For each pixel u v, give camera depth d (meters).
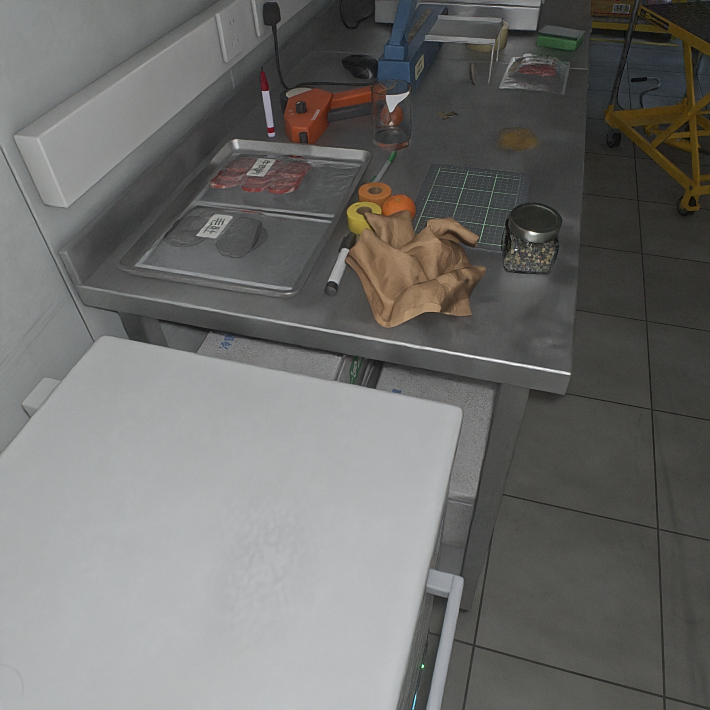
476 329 0.752
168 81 0.933
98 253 0.875
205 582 0.558
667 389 1.775
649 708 1.183
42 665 0.509
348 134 1.157
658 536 1.446
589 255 2.257
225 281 0.842
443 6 1.464
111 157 0.840
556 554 1.428
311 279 0.839
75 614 0.541
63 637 0.526
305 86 1.238
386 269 0.764
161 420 0.700
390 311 0.775
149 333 0.946
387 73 1.227
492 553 1.438
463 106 1.228
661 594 1.346
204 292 0.829
